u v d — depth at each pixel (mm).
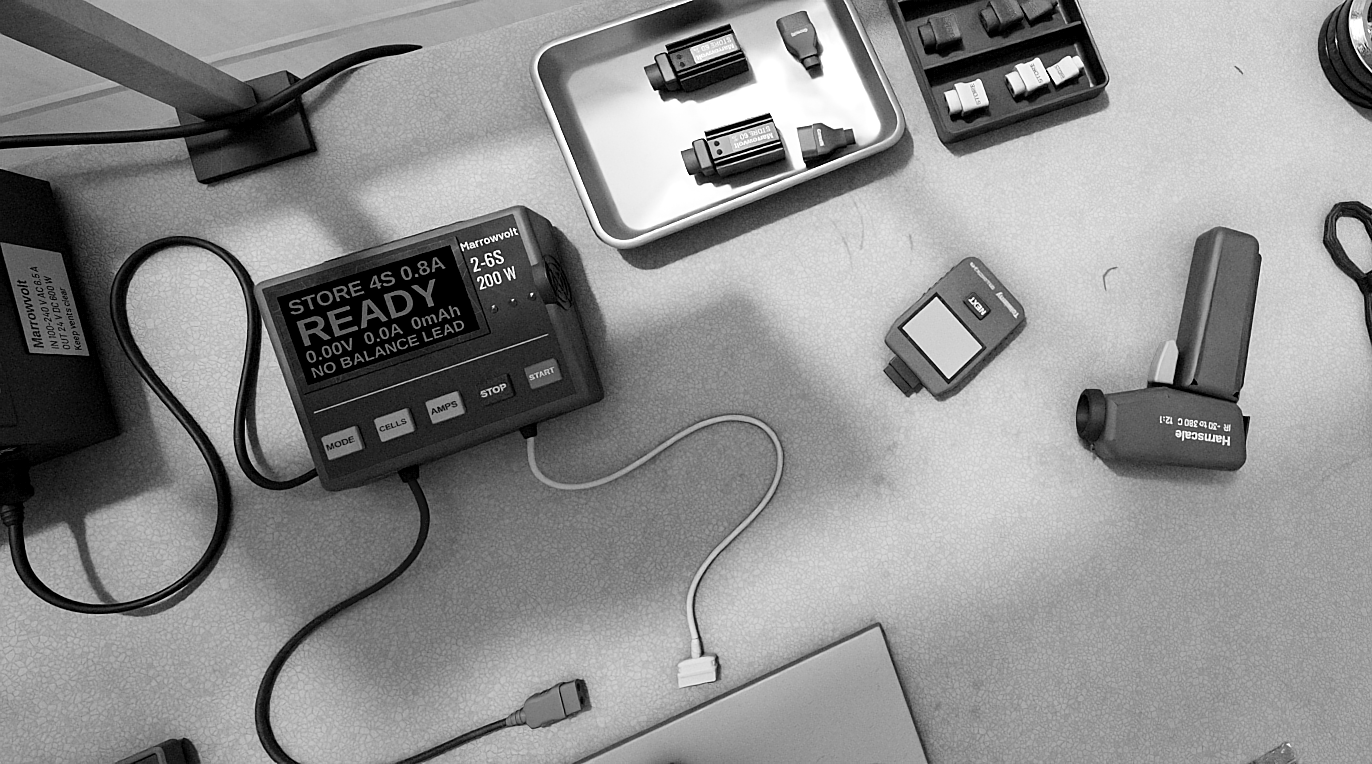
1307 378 515
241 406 410
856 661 431
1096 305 502
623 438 442
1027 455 477
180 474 406
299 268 433
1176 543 481
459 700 406
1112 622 466
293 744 392
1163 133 532
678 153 473
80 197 422
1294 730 471
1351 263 527
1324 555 494
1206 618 475
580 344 426
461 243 405
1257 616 480
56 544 392
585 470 436
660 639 426
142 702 385
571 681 411
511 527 425
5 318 367
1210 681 468
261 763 388
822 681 427
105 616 389
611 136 468
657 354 454
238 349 420
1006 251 499
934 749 438
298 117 442
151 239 424
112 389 408
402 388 394
